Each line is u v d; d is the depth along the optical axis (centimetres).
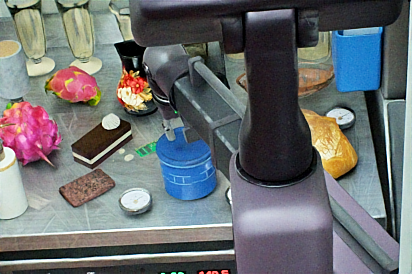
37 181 199.6
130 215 189.4
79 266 194.0
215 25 75.7
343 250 123.4
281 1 70.8
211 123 146.7
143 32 76.7
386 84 194.9
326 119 194.0
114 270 194.3
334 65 199.8
